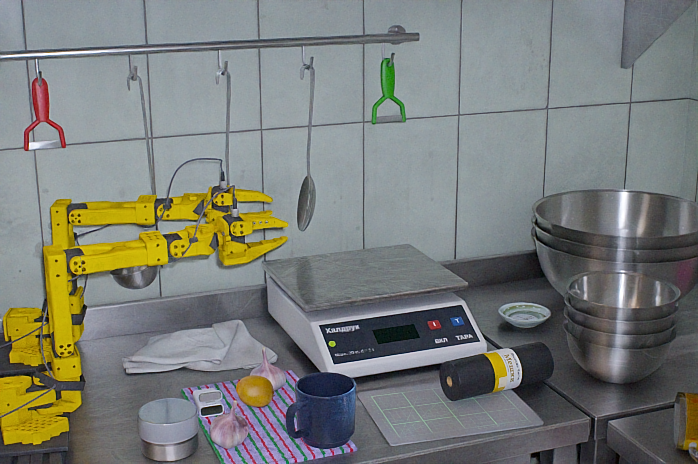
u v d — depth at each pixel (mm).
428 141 2022
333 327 1701
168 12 1779
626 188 2222
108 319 1855
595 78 2121
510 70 2046
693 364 1739
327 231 1995
